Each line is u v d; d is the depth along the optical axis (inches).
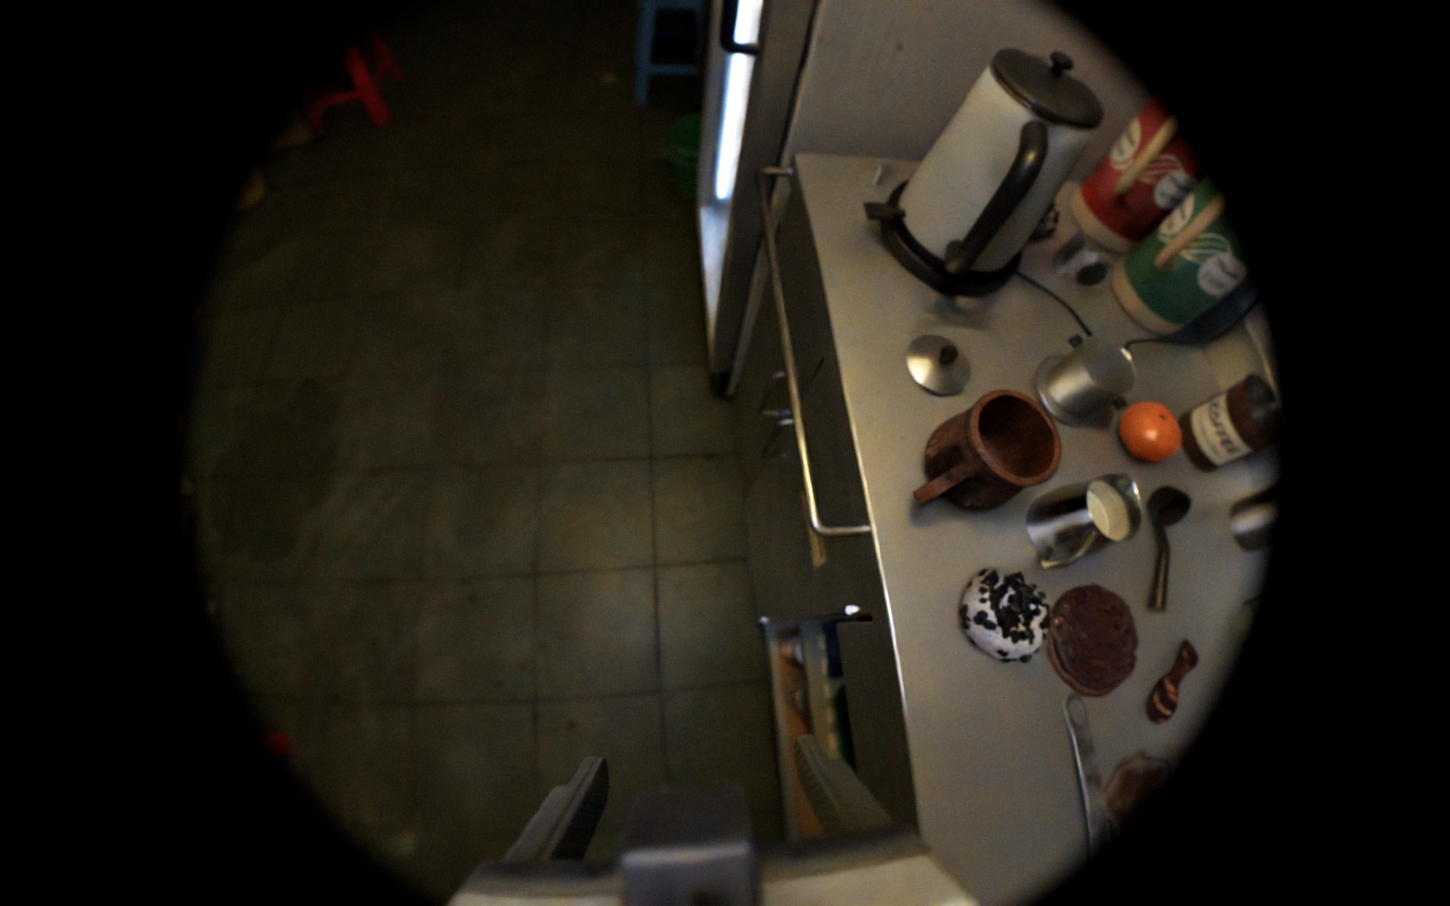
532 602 46.22
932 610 16.49
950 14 19.39
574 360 56.20
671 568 48.89
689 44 82.75
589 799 8.04
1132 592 17.51
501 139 68.59
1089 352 19.61
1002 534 17.81
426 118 69.19
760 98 23.36
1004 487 14.96
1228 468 20.39
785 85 22.77
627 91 75.50
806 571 26.89
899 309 21.14
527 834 6.32
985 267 20.69
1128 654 16.02
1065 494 16.38
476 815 38.80
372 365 53.18
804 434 19.26
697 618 47.43
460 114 70.07
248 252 57.12
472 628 44.68
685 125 63.26
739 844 3.90
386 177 63.87
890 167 24.71
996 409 16.45
